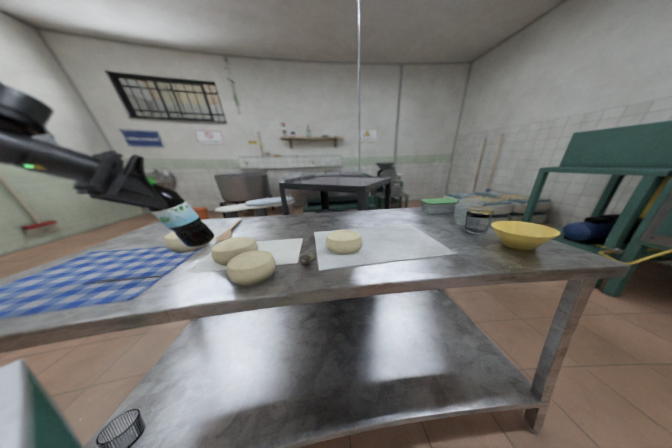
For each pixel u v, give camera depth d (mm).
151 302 510
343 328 1194
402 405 858
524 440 936
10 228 2832
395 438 923
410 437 926
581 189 2666
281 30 3019
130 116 3897
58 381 1250
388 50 3587
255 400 892
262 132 4172
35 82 3278
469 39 3451
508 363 1016
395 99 4277
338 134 4364
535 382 888
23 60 3234
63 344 1466
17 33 3264
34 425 426
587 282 680
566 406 1048
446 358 1028
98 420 1064
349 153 4533
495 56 3745
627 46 2374
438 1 2615
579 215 2702
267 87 3929
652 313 1598
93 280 613
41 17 3203
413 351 1059
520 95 3326
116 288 570
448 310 1315
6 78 3047
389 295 1452
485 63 3938
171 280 592
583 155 1935
